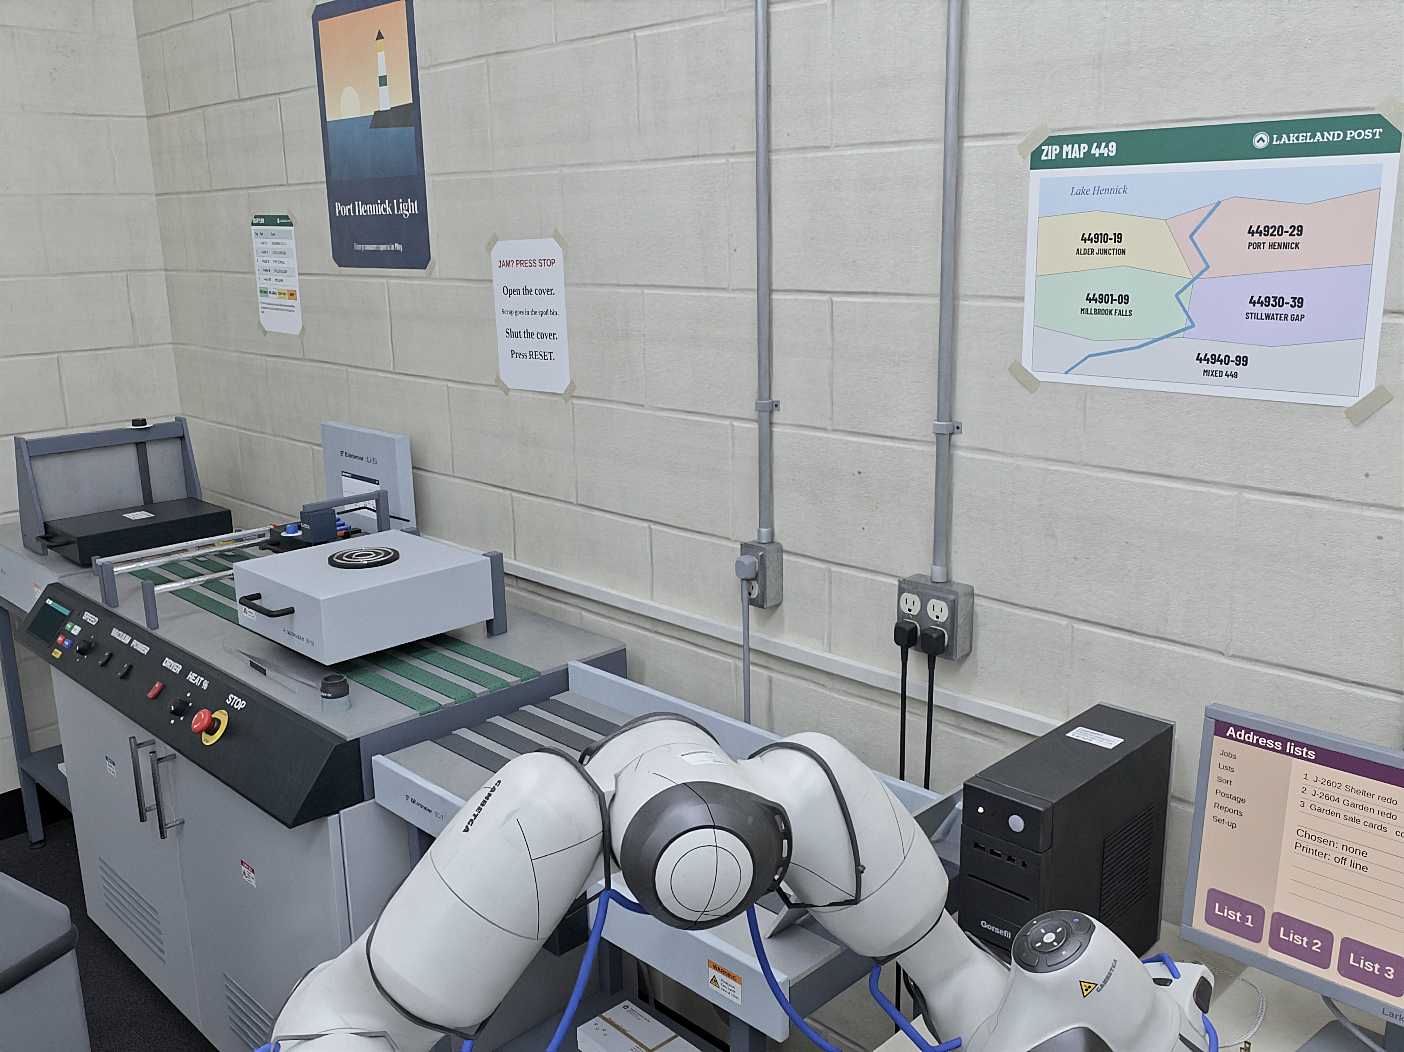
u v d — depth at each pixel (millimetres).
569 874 875
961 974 1096
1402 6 1221
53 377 3281
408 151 2488
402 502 2597
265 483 3228
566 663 2100
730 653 2079
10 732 3340
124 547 2772
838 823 904
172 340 3487
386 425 2741
